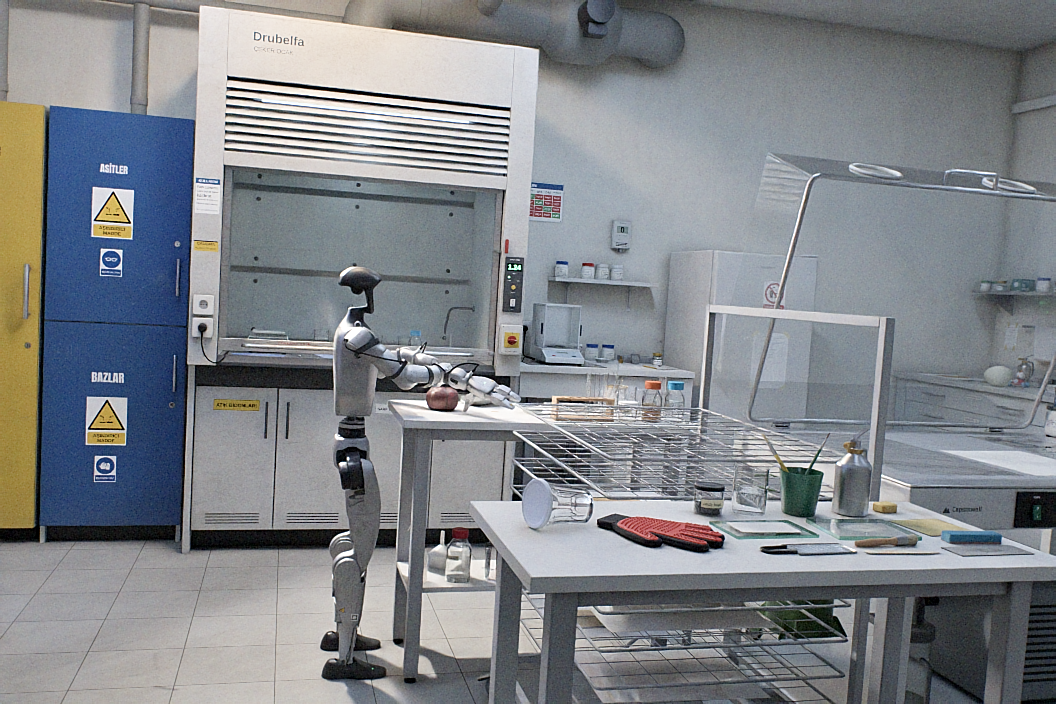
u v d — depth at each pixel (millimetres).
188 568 4009
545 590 1389
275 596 3728
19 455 4168
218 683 2912
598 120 5343
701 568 1480
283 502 4318
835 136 5729
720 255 4897
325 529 4475
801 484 1868
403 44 4192
